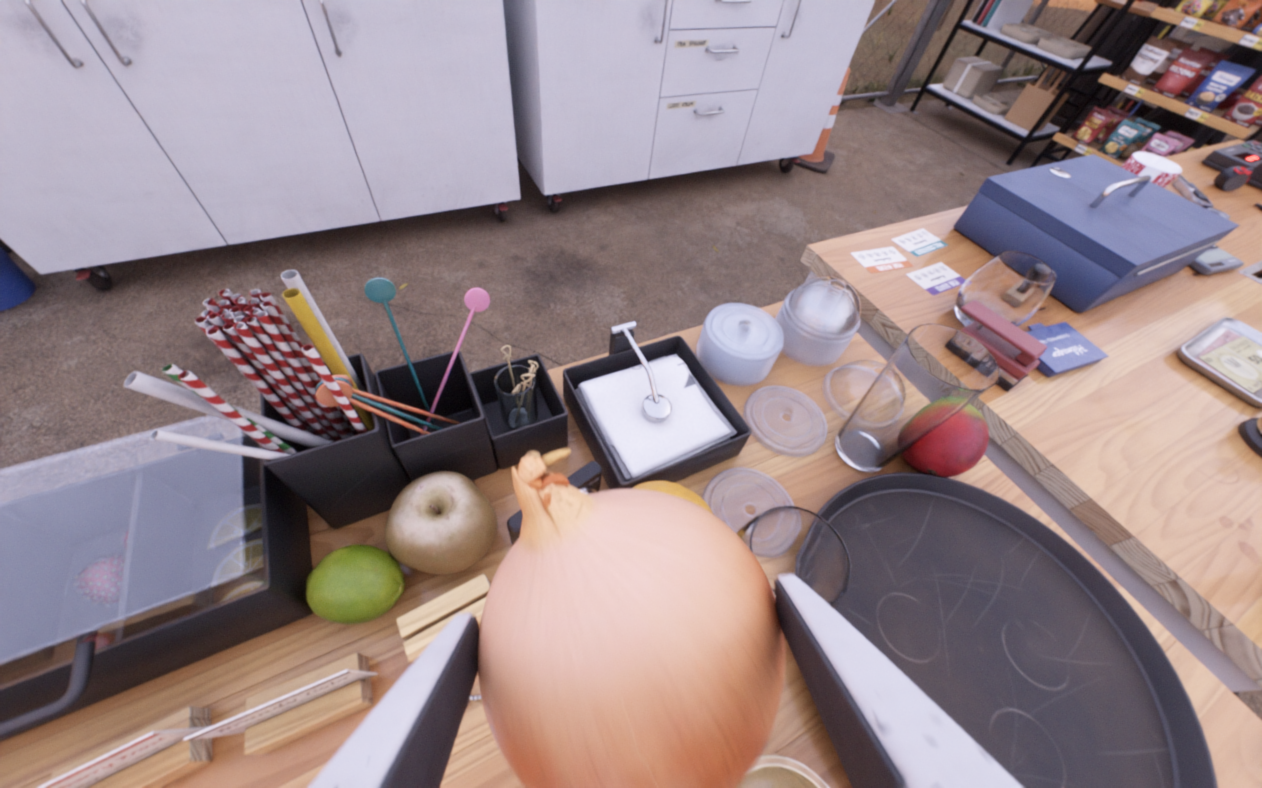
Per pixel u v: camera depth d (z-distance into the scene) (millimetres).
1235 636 439
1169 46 2295
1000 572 440
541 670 92
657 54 1704
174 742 293
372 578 340
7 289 1436
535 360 483
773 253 2070
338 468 349
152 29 1128
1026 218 738
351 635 361
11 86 1097
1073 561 446
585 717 88
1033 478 576
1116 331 702
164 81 1202
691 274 1917
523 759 94
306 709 311
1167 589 474
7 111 1123
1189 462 556
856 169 2675
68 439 1219
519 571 106
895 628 399
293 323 1540
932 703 72
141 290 1563
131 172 1304
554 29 1501
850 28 1981
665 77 1782
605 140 1865
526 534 107
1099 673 393
